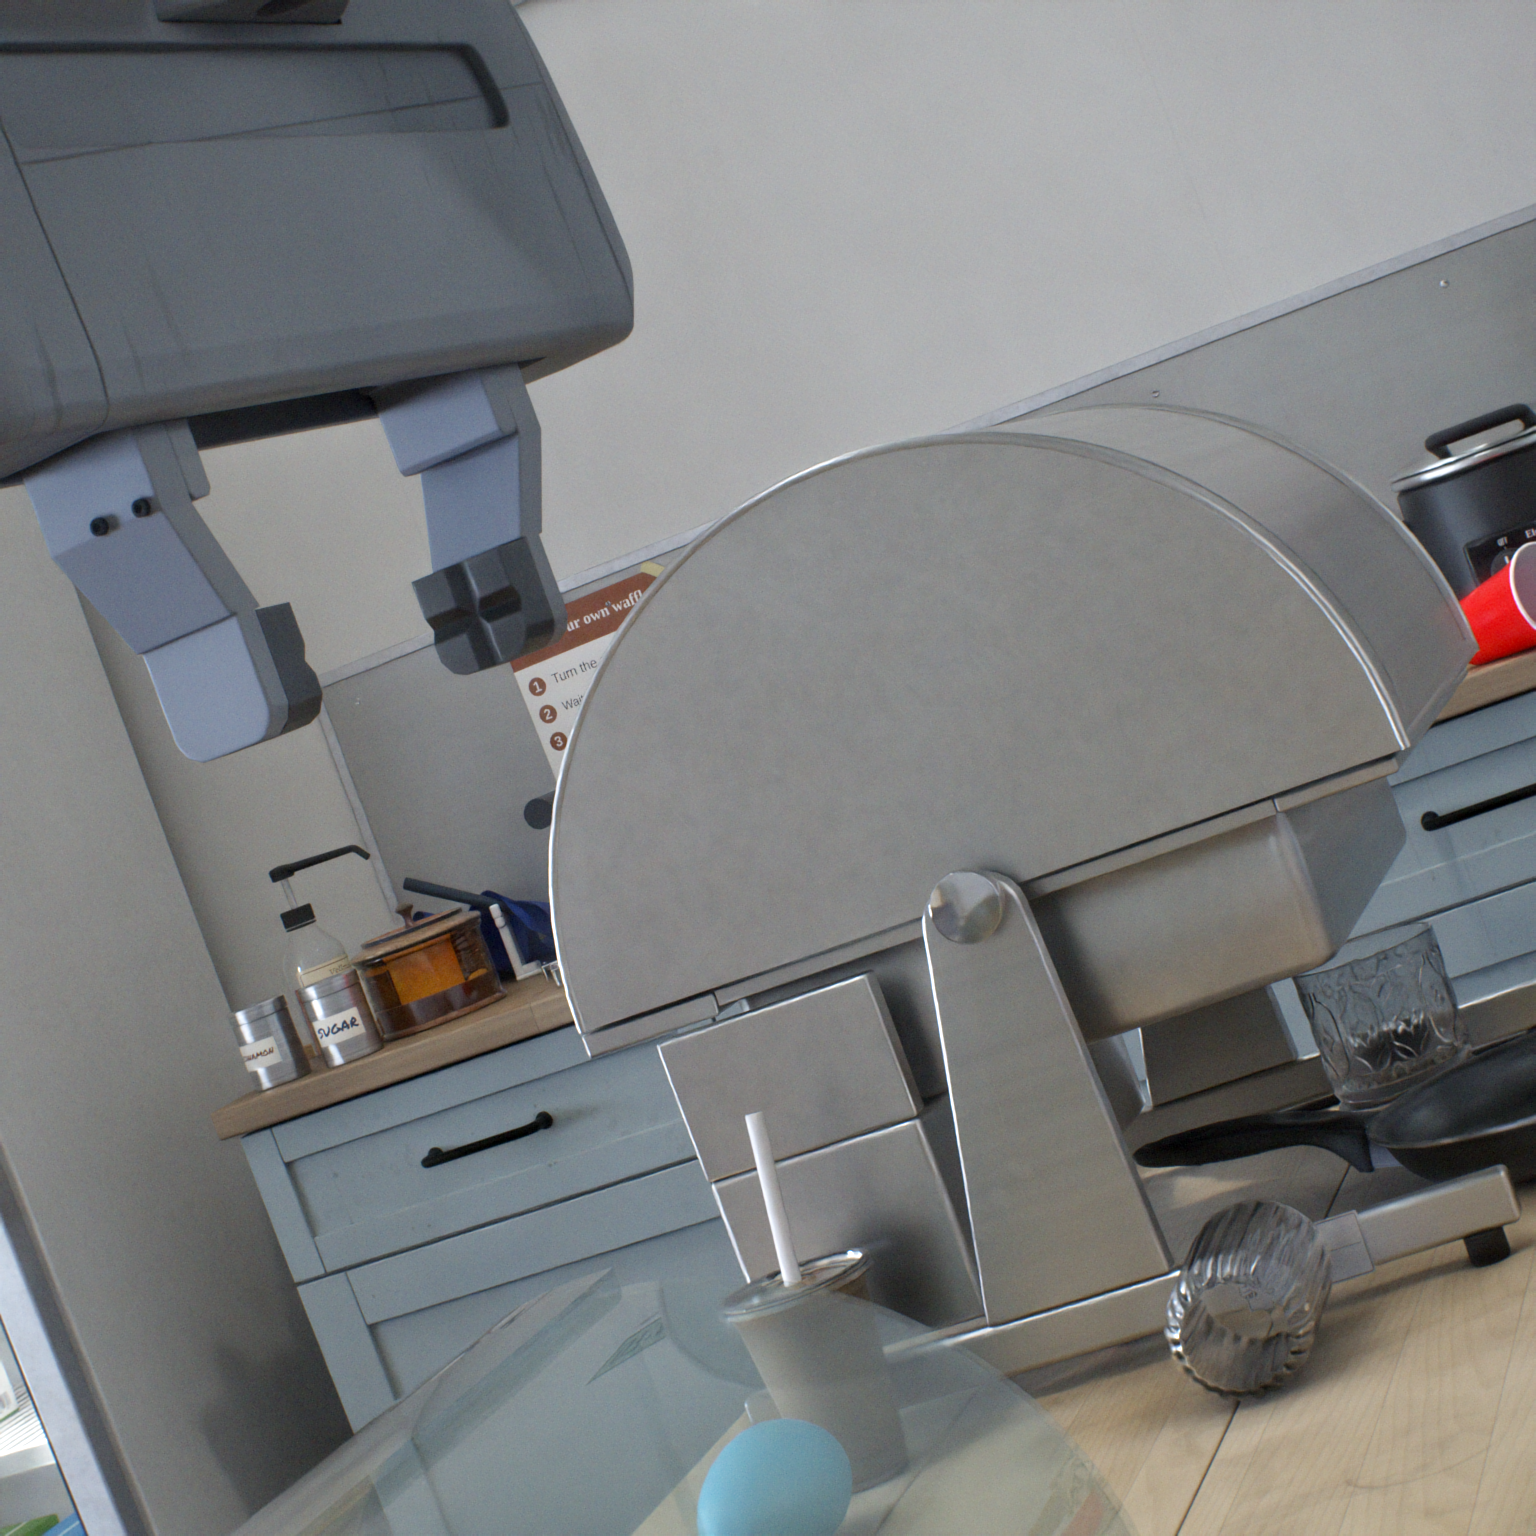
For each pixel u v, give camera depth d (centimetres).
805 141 380.4
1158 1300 152.7
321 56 53.2
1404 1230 149.1
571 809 160.0
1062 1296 154.0
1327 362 366.7
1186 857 154.6
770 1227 159.1
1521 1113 172.6
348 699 404.9
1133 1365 154.9
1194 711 150.9
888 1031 156.4
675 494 390.3
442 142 55.3
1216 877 154.3
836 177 380.0
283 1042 355.6
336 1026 351.1
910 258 378.8
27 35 45.8
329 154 52.0
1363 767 150.0
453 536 56.1
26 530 401.4
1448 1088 173.4
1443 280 361.8
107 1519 349.6
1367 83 361.8
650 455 390.5
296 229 50.4
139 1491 354.6
